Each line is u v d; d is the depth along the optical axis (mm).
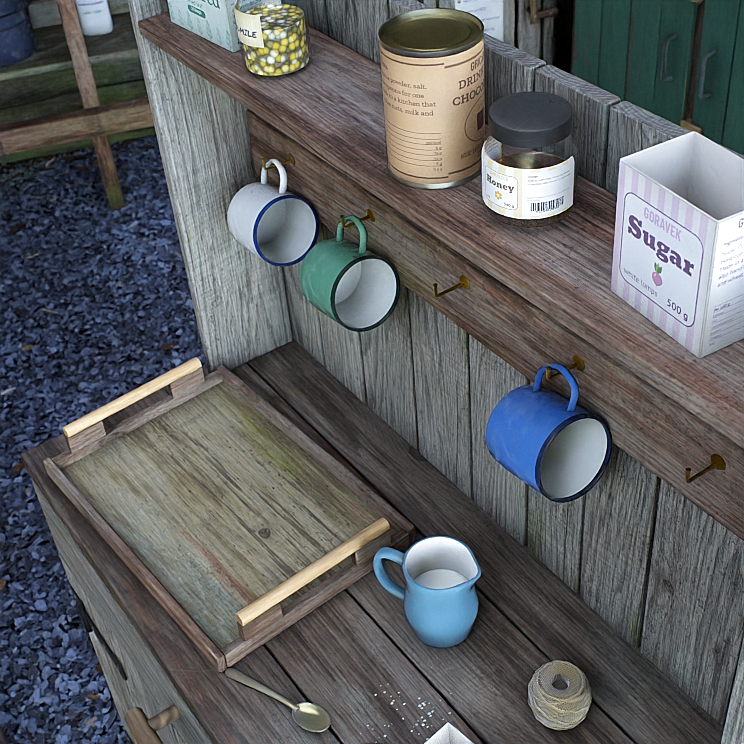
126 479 1425
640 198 740
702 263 708
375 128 1019
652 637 1151
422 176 928
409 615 1190
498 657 1192
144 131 3916
